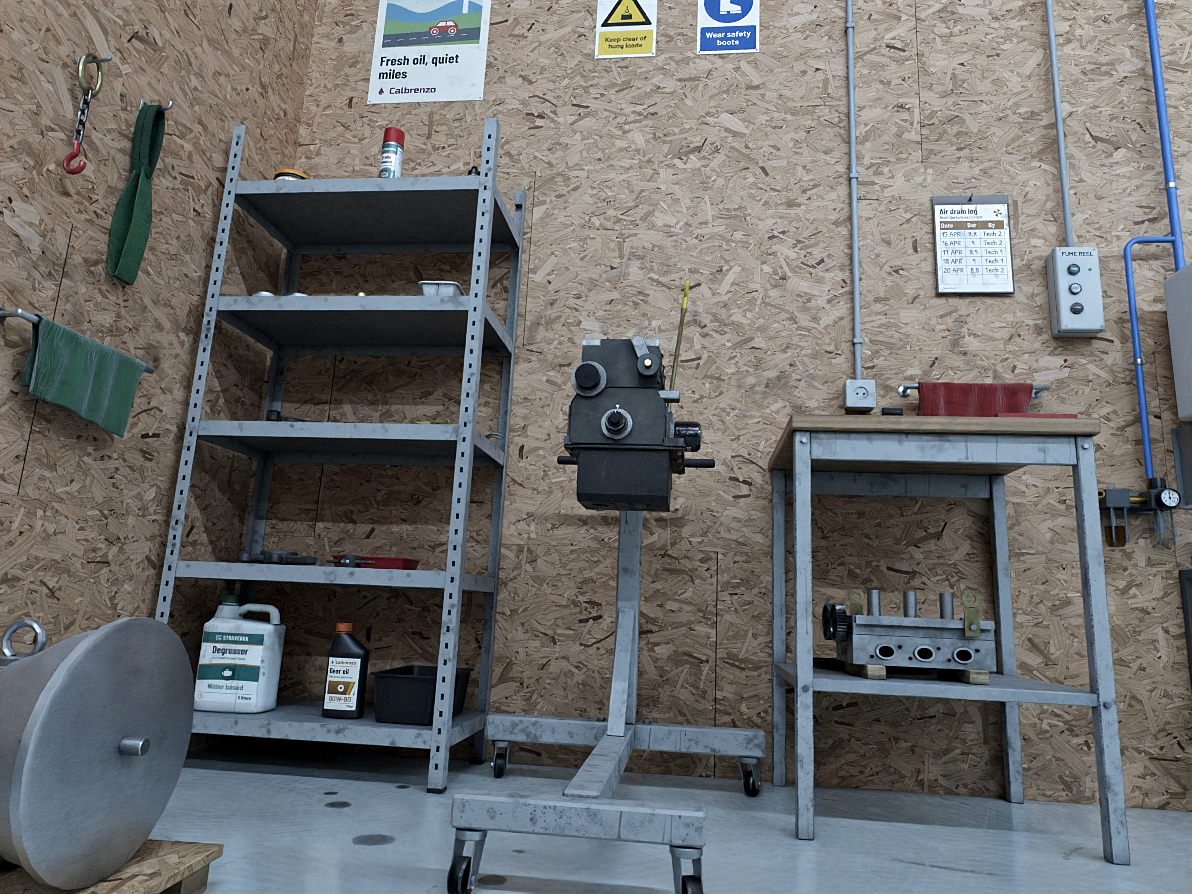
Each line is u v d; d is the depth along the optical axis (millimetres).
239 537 2426
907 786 2079
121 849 1056
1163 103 2342
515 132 2637
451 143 2656
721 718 2167
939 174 2434
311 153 2710
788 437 1838
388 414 2471
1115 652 2091
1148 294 2283
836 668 1942
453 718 2068
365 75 2754
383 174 2335
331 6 2834
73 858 966
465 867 1185
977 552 2184
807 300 2396
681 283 2454
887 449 1735
